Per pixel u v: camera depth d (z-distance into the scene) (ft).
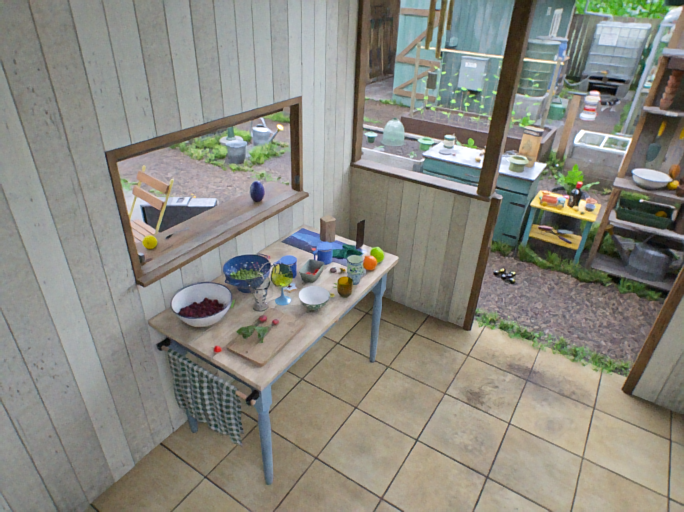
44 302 5.462
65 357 5.925
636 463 8.038
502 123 8.449
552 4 30.185
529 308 11.762
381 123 26.033
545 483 7.657
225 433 6.995
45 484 6.266
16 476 5.856
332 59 8.809
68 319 5.796
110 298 6.234
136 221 11.955
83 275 5.785
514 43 7.785
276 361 6.261
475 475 7.743
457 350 10.361
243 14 6.652
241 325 6.873
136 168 19.118
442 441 8.297
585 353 10.306
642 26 34.777
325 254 8.240
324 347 10.303
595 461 8.044
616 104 30.188
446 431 8.484
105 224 5.827
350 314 11.332
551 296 12.243
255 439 8.202
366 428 8.489
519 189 13.209
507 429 8.571
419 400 9.093
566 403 9.139
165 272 6.711
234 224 7.964
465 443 8.275
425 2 26.131
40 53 4.621
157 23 5.578
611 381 9.684
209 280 7.815
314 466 7.791
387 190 10.506
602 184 18.455
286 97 8.027
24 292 5.223
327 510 7.153
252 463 7.796
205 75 6.423
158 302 6.992
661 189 11.661
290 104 8.157
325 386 9.325
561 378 9.715
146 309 6.833
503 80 8.127
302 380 9.446
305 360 9.936
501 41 25.232
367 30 9.336
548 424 8.691
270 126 24.847
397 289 11.597
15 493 5.919
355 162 10.634
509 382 9.575
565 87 36.722
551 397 9.260
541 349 10.450
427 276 10.916
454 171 14.067
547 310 11.703
